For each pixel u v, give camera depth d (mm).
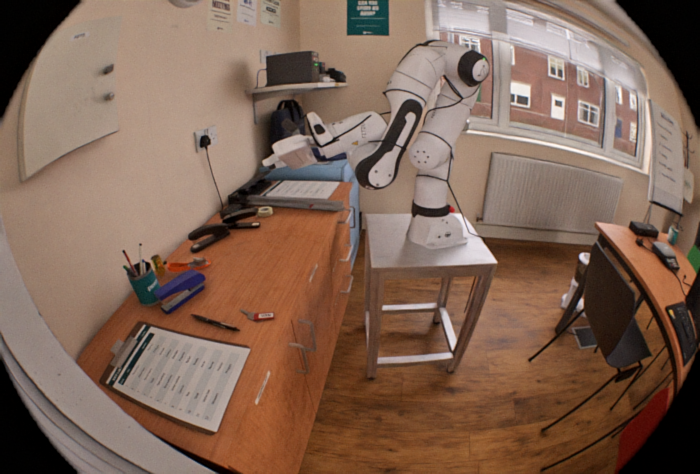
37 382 79
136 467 170
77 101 354
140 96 636
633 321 810
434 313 1557
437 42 657
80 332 487
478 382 1188
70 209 471
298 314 777
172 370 483
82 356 452
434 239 1017
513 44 1555
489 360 1297
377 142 765
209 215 1135
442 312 1455
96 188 555
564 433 792
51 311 392
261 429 520
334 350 1428
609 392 884
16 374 54
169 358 510
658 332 1065
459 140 2037
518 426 920
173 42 680
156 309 645
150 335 560
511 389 1115
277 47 1476
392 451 918
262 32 1252
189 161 959
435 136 812
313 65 1177
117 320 589
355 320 1617
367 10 1604
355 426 1040
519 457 767
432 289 1829
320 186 1367
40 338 103
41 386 82
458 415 1043
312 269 832
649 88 1151
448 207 1005
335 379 1268
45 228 387
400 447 933
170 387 444
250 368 515
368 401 1155
